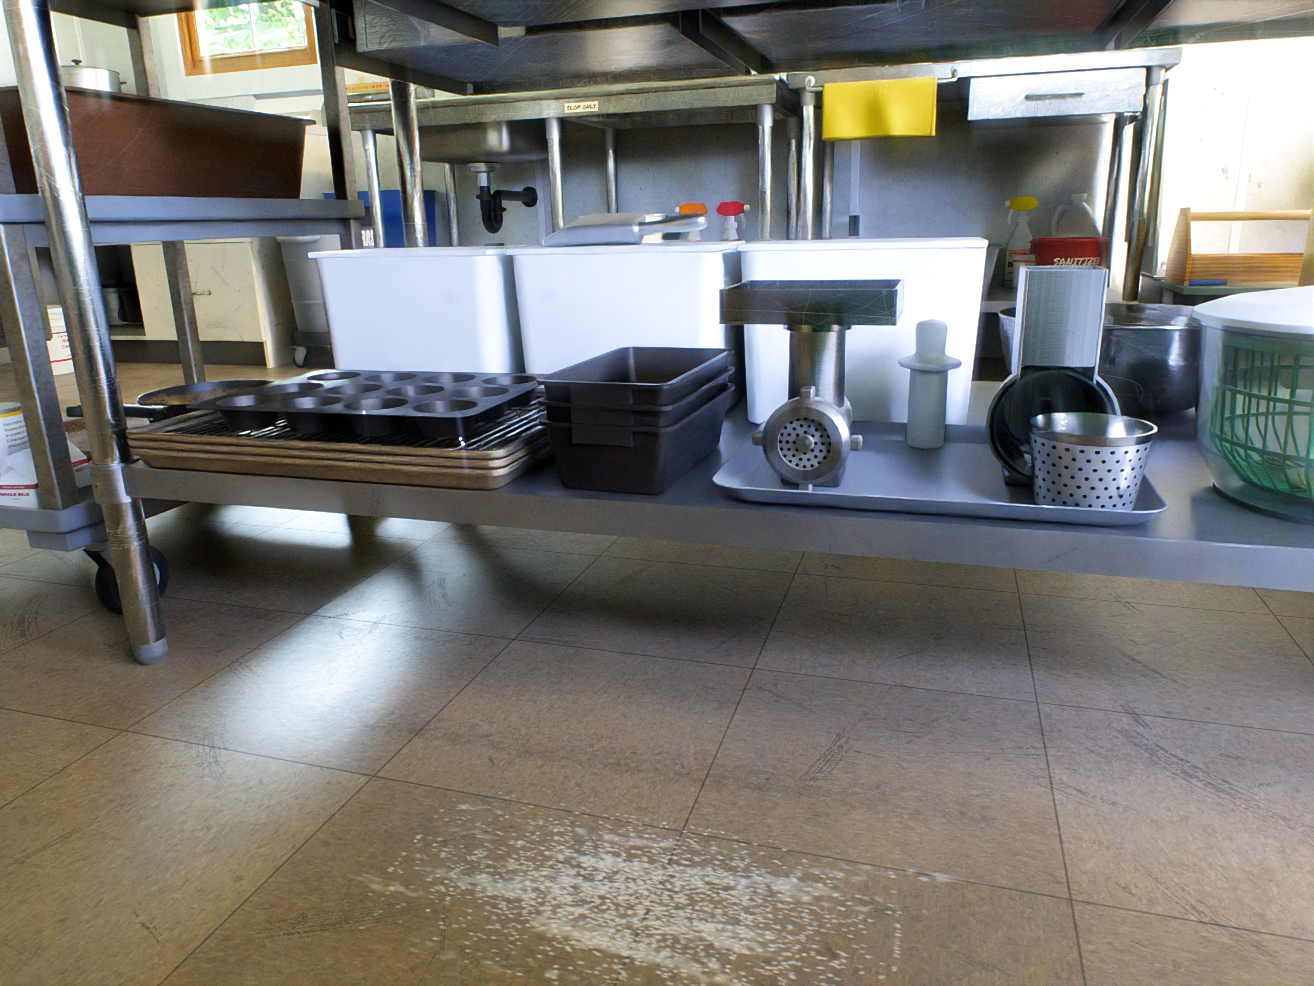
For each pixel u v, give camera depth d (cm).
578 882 72.0
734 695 99.7
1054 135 302.1
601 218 121.6
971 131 309.2
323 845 77.1
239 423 100.8
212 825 80.0
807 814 79.5
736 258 118.8
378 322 126.0
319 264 126.3
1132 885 70.0
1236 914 66.7
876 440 103.6
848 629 114.9
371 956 65.2
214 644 115.3
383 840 77.5
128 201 115.1
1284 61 278.1
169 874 74.0
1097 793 81.2
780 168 331.1
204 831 79.2
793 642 111.8
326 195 360.9
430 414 92.3
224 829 79.5
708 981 62.3
